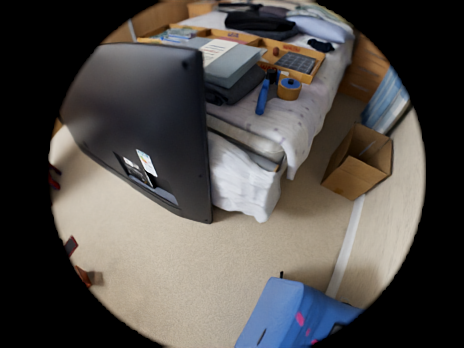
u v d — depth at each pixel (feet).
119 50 1.205
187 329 2.184
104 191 3.409
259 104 1.794
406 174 2.039
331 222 3.072
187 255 2.782
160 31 3.579
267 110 1.952
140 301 2.364
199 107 1.276
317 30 3.242
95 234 2.911
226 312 2.334
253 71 2.129
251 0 5.410
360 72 4.470
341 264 2.516
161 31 3.601
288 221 3.097
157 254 2.777
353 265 2.260
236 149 1.785
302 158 2.053
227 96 1.826
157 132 1.541
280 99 2.077
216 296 2.455
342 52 3.163
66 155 3.972
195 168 1.838
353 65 4.445
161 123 1.449
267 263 2.719
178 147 1.625
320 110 2.205
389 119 2.623
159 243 2.877
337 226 3.028
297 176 3.615
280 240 2.917
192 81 1.120
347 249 2.606
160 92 1.240
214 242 2.902
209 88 1.851
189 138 1.517
